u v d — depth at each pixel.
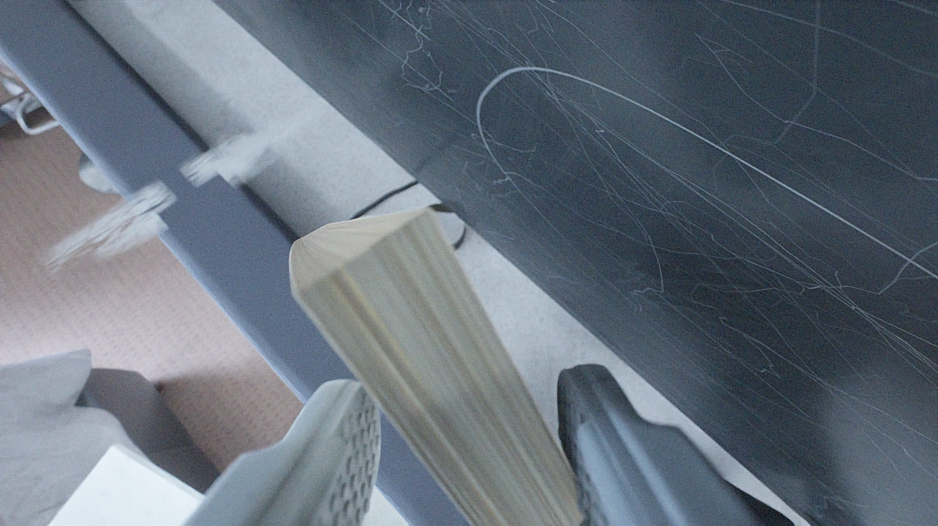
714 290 0.170
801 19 0.085
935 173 0.088
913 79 0.080
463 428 0.058
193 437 1.142
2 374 0.769
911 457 0.156
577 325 0.385
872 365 0.138
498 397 0.062
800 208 0.116
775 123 0.104
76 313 1.250
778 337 0.162
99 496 0.429
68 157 1.461
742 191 0.126
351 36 0.247
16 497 0.651
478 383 0.059
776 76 0.096
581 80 0.141
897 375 0.133
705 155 0.126
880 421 0.155
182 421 1.156
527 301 0.391
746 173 0.120
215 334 1.258
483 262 0.403
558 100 0.156
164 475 0.444
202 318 1.274
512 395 0.063
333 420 0.066
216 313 1.284
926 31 0.074
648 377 0.297
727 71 0.104
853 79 0.086
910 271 0.106
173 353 1.226
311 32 0.289
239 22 0.412
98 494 0.430
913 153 0.088
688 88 0.115
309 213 0.409
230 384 1.205
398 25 0.200
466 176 0.273
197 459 1.018
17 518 0.629
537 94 0.162
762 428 0.226
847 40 0.083
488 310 0.384
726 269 0.156
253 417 1.175
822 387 0.165
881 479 0.180
